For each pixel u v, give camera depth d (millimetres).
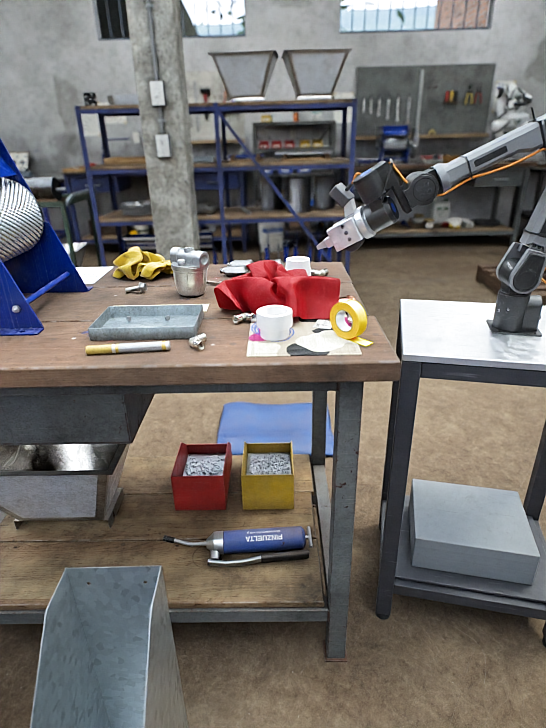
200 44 5164
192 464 1556
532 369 921
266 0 4995
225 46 5170
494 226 5435
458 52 5179
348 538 1030
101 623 859
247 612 1136
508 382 945
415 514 1309
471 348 982
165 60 2670
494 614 1309
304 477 1539
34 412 982
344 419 902
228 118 5440
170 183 2946
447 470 1867
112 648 888
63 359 834
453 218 5392
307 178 3505
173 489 1382
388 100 5352
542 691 1127
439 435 2083
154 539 1319
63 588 788
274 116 5455
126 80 5313
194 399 2418
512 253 1035
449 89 5302
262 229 5323
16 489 1204
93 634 871
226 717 1092
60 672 770
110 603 837
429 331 1071
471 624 1284
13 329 961
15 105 5425
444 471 1862
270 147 5593
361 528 1604
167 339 905
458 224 5345
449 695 1124
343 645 1182
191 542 1260
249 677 1172
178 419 2251
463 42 5140
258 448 1605
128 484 1528
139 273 1352
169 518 1388
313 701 1119
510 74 5263
